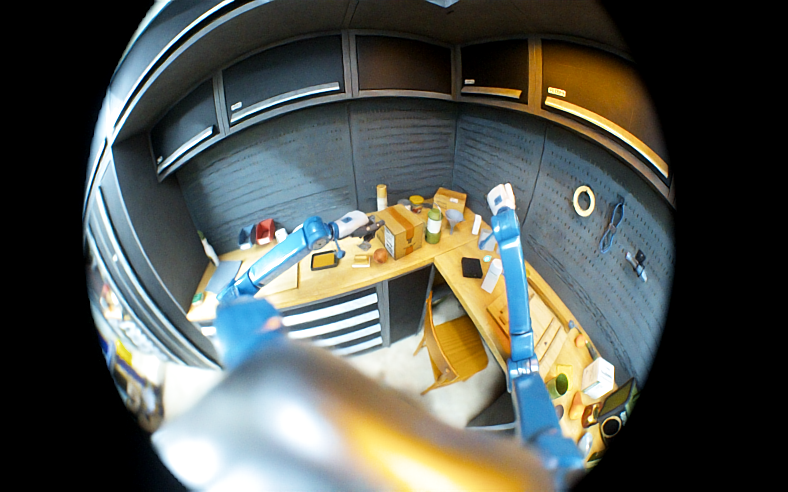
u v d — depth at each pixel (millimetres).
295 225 1104
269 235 925
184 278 580
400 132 1040
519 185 745
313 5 286
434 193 1369
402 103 947
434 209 908
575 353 295
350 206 1182
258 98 536
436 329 1048
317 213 1116
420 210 1206
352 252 954
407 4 339
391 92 731
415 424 70
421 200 1170
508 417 396
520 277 358
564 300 495
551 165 517
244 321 167
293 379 77
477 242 940
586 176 337
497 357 465
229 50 302
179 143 404
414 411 85
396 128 1019
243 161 780
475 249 898
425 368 1199
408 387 1091
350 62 602
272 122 755
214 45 212
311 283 794
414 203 1166
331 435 52
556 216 540
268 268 492
